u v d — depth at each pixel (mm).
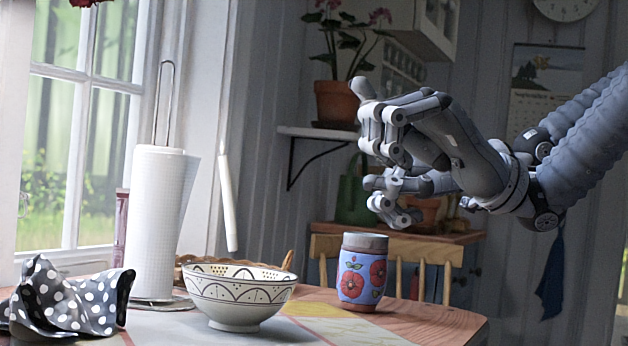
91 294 1145
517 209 1242
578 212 2867
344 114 2185
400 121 1165
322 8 2391
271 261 2273
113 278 1122
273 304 1168
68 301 1074
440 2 2571
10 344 997
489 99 2987
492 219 3004
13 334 1004
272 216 2232
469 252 2722
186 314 1301
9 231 1422
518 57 2924
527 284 2960
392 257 2140
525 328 2966
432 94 1202
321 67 2440
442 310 1574
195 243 1902
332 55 2164
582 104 1443
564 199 1218
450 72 3046
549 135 1448
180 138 1907
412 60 2837
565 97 2859
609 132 1145
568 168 1196
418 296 2309
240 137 1939
